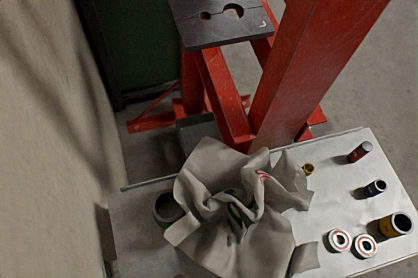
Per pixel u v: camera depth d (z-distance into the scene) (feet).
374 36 6.447
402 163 5.272
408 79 6.031
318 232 1.879
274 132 2.030
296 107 1.793
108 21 3.822
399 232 1.759
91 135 2.507
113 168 3.400
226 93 2.097
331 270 1.793
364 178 2.044
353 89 5.854
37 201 1.083
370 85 5.916
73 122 1.960
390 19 6.679
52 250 1.110
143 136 5.193
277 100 1.652
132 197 1.900
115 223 1.830
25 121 1.152
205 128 4.722
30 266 0.913
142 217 1.854
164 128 5.278
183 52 3.804
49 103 1.526
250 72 5.875
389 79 6.003
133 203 1.885
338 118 5.568
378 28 6.548
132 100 5.467
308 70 1.475
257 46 2.515
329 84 1.660
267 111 1.735
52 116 1.523
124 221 1.838
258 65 5.955
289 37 1.323
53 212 1.214
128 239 1.797
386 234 1.853
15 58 1.208
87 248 1.576
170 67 4.897
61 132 1.618
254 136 1.975
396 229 1.764
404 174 5.189
